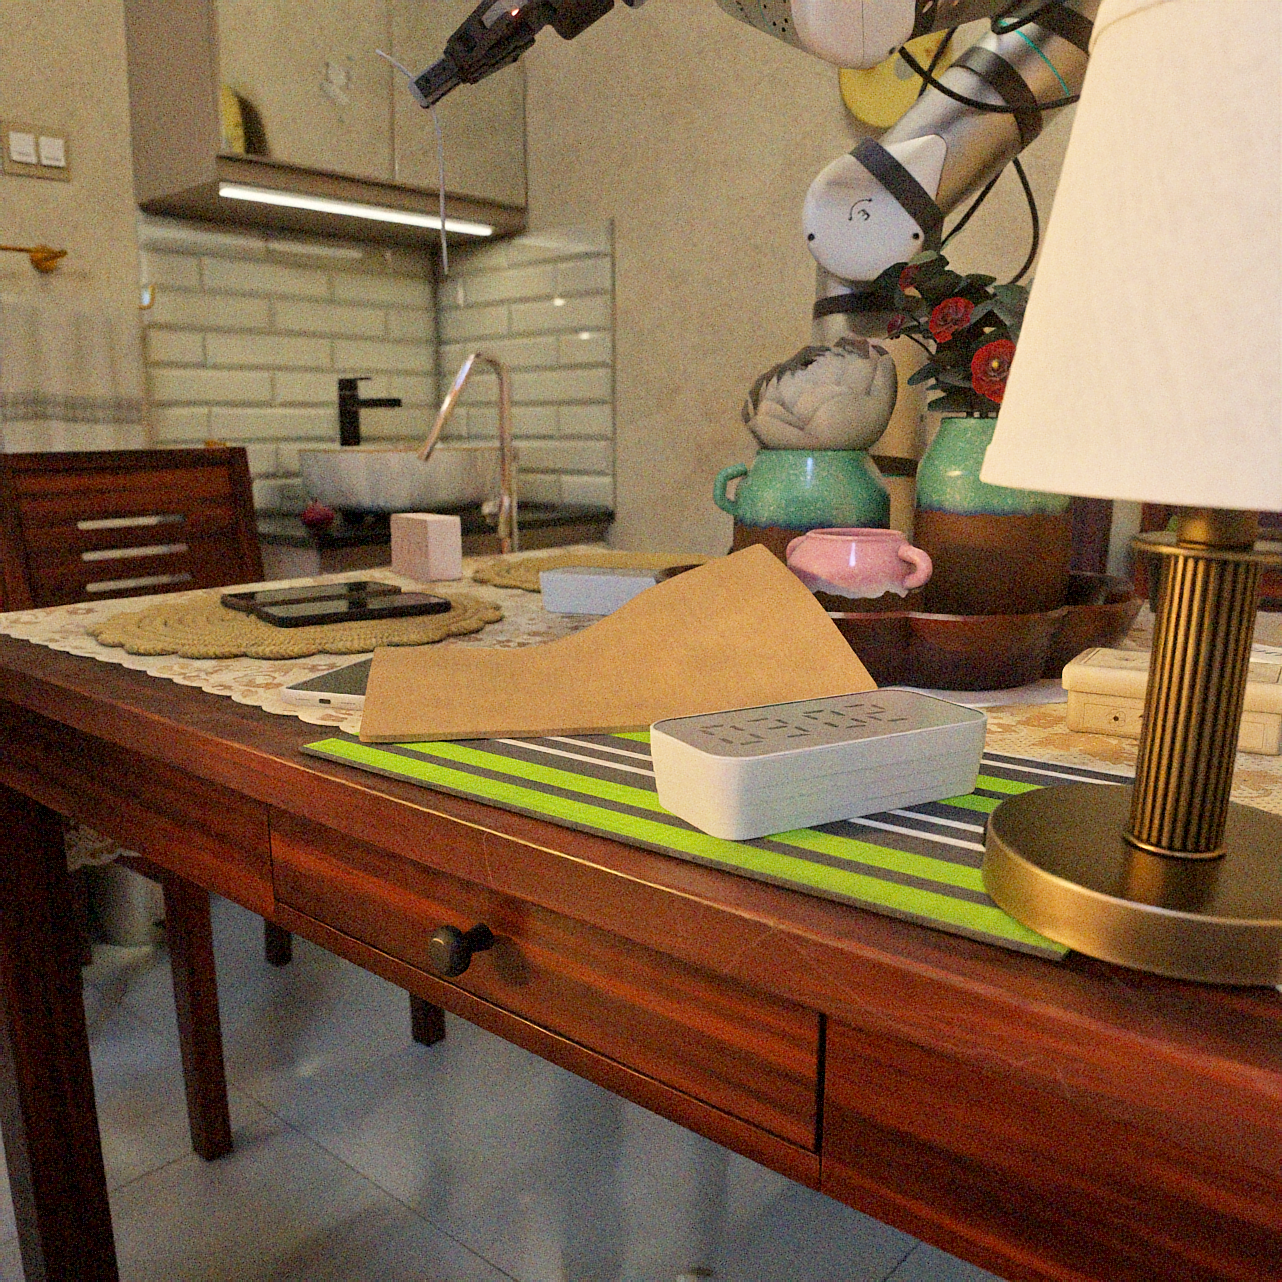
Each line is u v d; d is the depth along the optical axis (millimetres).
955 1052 364
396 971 614
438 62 899
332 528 2058
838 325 1166
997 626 716
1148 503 1588
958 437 855
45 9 1962
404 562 1326
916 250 1064
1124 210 332
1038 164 1749
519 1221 1352
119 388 2060
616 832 484
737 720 521
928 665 740
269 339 2373
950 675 739
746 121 2077
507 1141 1508
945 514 858
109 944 2085
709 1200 1389
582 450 2451
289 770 601
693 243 2194
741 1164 1459
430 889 581
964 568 854
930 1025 369
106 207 2092
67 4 1988
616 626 814
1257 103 307
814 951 395
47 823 1038
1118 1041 328
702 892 429
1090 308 340
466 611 1041
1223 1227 342
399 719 645
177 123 1993
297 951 2064
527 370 2531
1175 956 350
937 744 509
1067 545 863
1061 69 1014
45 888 1043
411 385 2661
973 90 1029
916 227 1053
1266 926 343
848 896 416
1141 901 355
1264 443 308
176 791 752
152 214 2152
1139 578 1596
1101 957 362
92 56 2034
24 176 1976
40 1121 1062
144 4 2013
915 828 487
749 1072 458
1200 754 383
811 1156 445
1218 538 371
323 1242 1313
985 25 1768
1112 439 331
